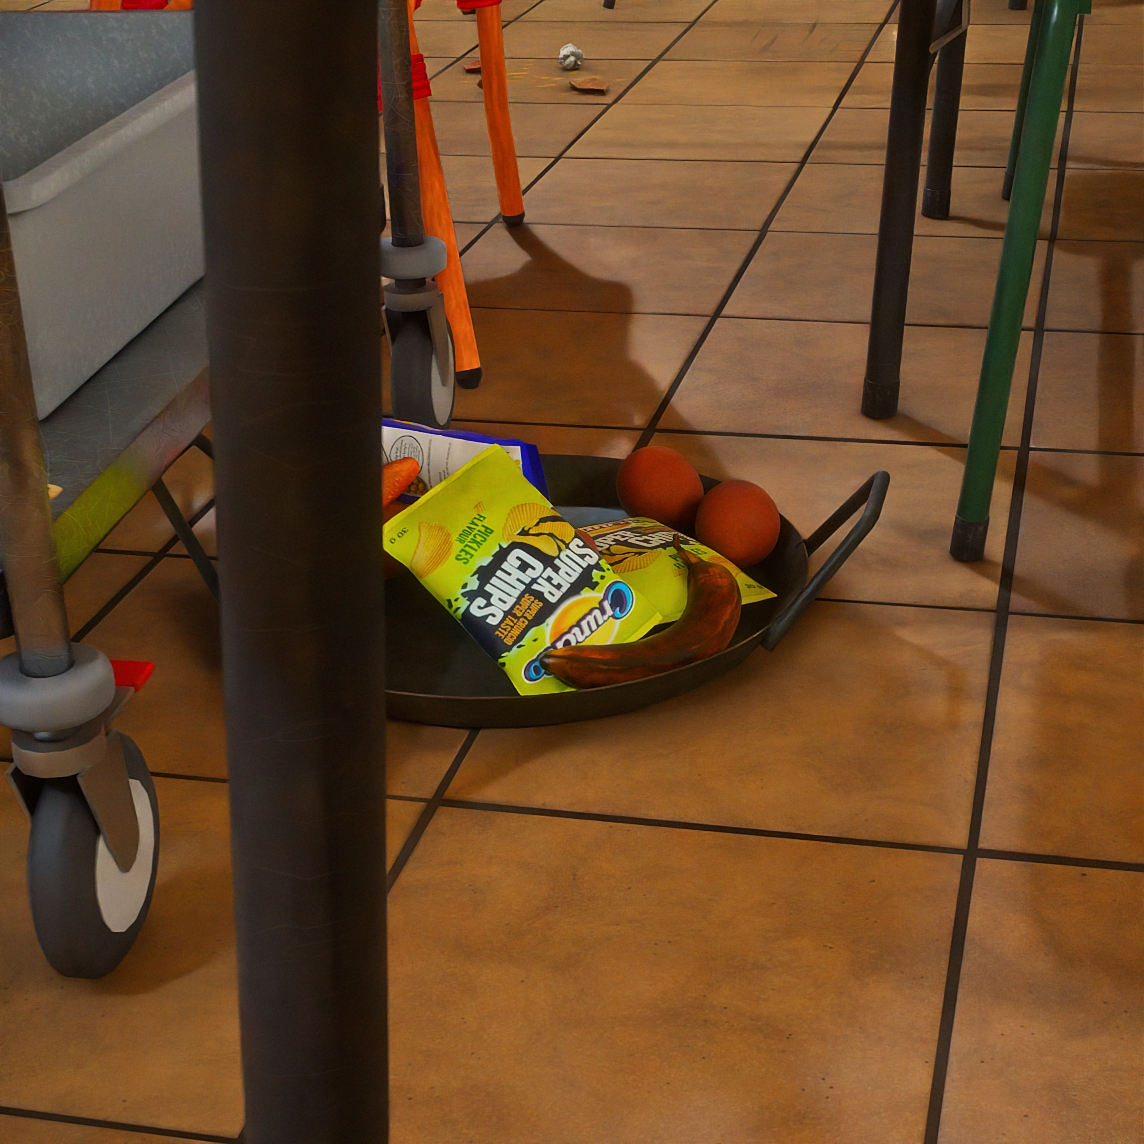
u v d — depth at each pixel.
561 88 3.028
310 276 0.317
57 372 1.203
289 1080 0.380
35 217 1.151
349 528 0.336
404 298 1.650
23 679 0.994
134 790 1.080
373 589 0.347
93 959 1.046
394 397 1.670
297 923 0.365
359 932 0.370
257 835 0.359
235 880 0.370
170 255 1.370
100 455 1.120
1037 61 1.363
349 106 0.309
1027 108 1.379
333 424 0.328
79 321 1.228
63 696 0.985
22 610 0.982
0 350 0.930
